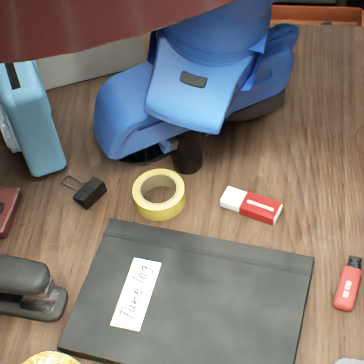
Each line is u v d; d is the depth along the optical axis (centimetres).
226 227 68.8
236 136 76.5
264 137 76.0
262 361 58.3
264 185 71.7
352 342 59.9
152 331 61.0
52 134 70.5
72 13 12.3
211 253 65.6
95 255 66.7
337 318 61.5
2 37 13.1
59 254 68.6
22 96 65.8
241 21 48.7
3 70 68.0
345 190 70.4
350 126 75.8
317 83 80.6
